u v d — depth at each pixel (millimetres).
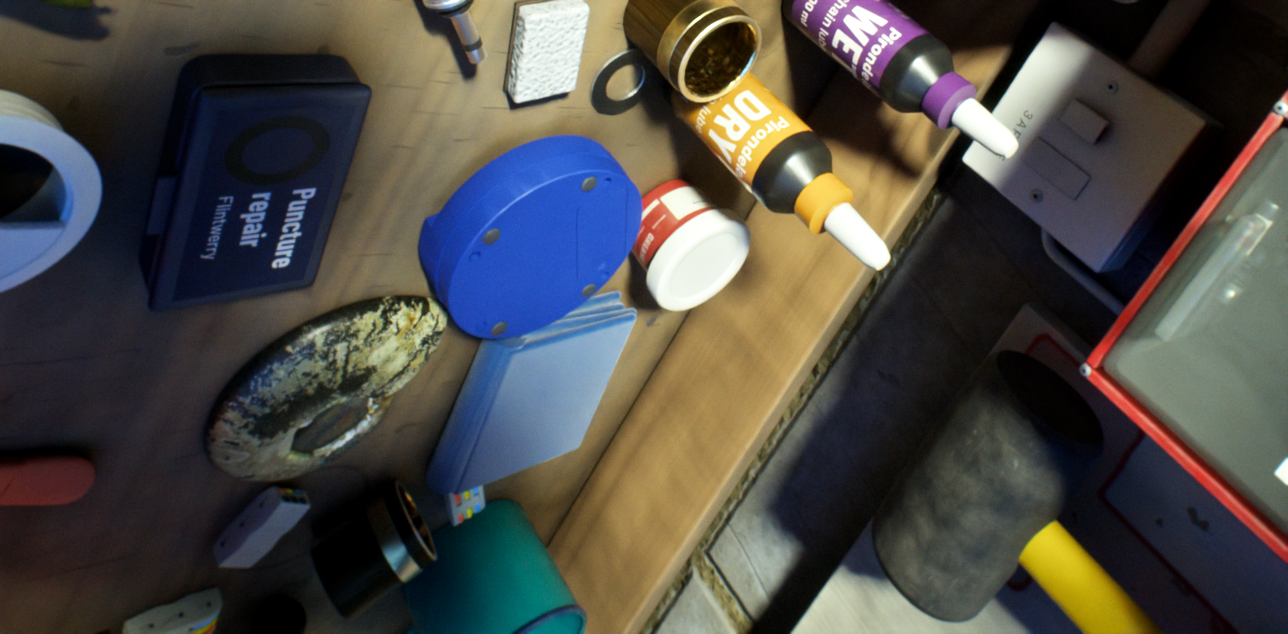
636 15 418
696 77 429
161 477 401
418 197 407
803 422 563
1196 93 451
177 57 309
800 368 546
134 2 291
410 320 429
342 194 381
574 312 514
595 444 622
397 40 358
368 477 489
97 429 367
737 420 566
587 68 430
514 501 589
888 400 529
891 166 525
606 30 425
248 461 411
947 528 377
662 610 609
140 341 358
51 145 274
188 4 302
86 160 284
